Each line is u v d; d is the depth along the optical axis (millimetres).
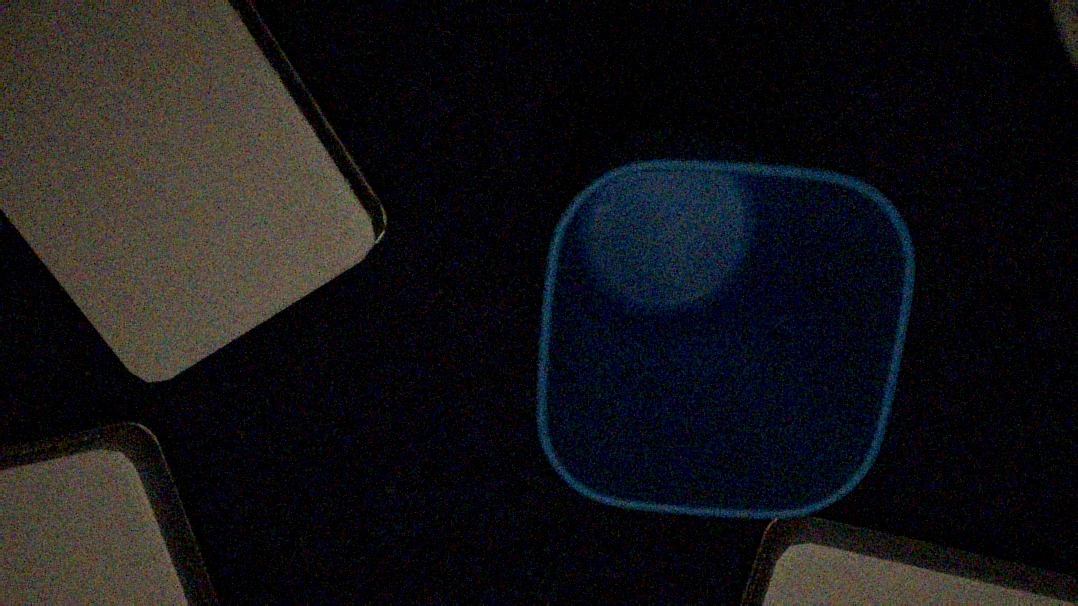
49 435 307
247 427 306
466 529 319
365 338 300
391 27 272
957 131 282
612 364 258
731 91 278
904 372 301
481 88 277
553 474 311
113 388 304
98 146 261
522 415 305
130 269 271
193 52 253
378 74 276
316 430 306
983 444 308
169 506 300
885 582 301
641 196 284
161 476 299
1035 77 277
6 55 254
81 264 271
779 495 211
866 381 207
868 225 202
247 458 309
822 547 297
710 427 236
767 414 237
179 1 250
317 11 271
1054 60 276
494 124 280
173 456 308
